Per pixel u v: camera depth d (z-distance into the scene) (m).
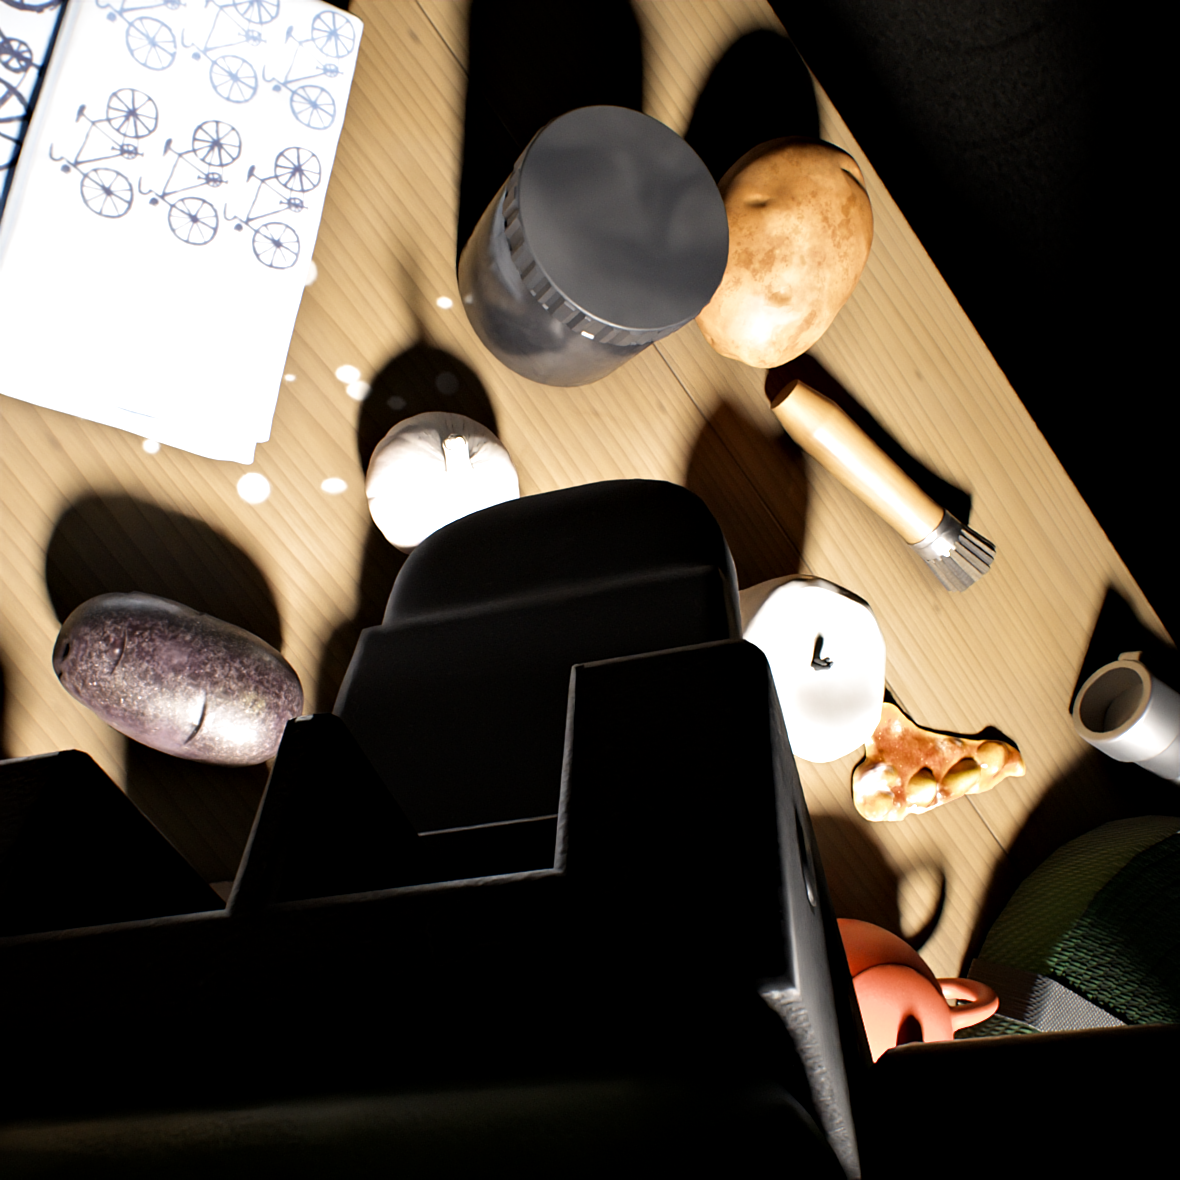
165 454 0.407
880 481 0.512
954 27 1.719
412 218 0.458
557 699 0.099
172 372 0.395
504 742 0.097
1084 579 0.590
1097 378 1.757
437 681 0.105
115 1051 0.050
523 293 0.412
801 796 0.062
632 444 0.488
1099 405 1.752
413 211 0.458
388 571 0.436
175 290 0.401
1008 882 0.545
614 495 0.123
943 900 0.527
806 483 0.523
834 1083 0.051
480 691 0.103
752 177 0.468
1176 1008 0.516
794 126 0.546
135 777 0.390
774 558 0.511
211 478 0.413
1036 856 0.554
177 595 0.403
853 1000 0.075
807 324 0.470
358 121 0.453
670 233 0.416
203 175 0.410
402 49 0.465
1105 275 1.792
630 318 0.404
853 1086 0.062
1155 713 0.532
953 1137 0.066
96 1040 0.051
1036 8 1.800
